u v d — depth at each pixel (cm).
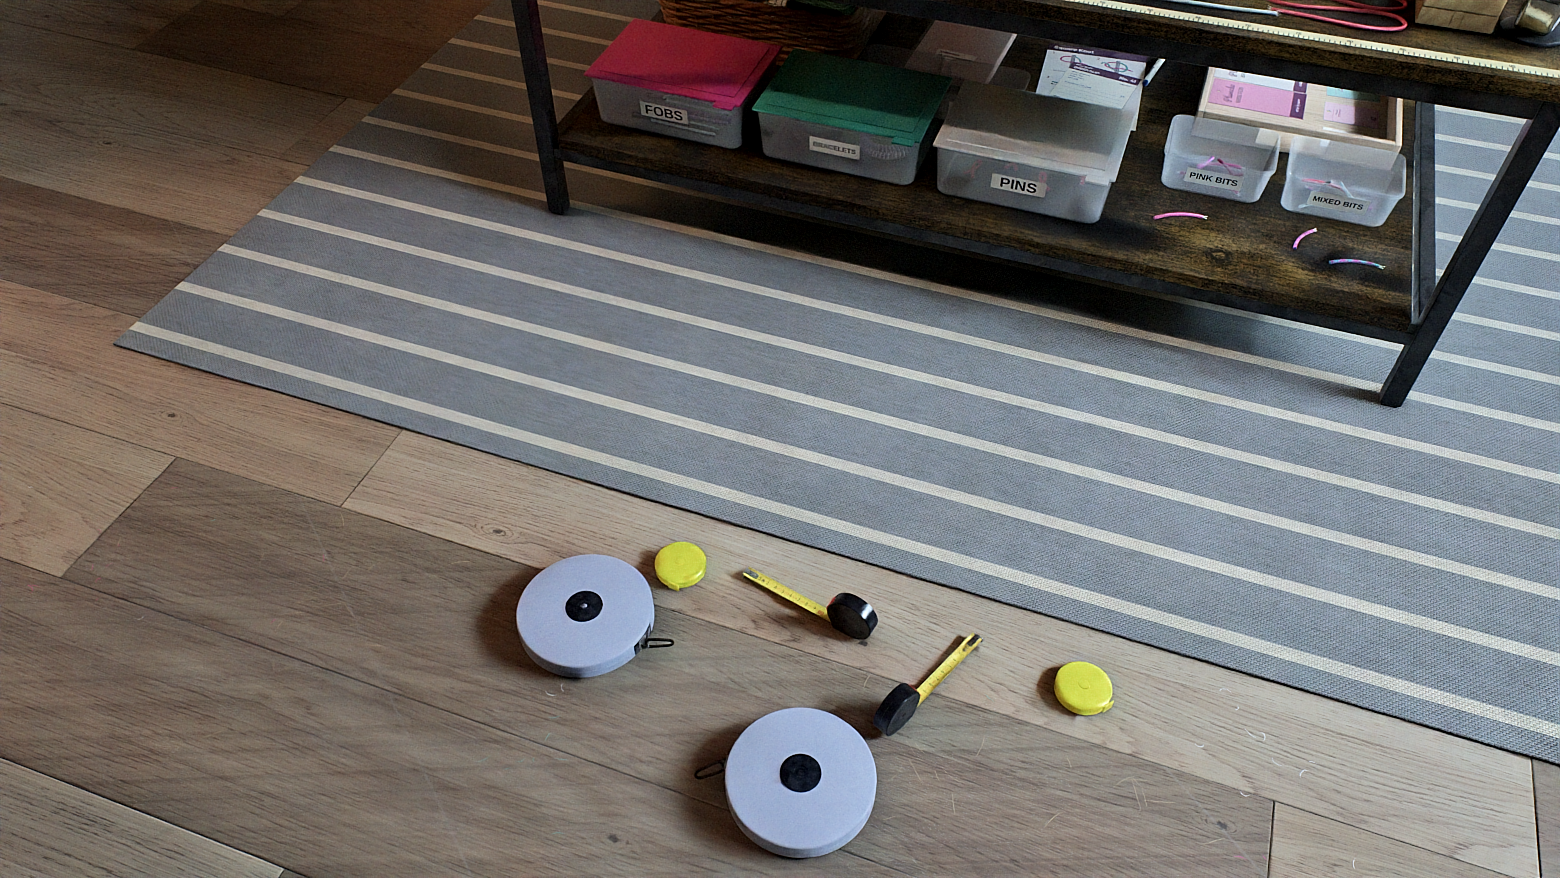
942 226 151.8
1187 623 125.8
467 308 160.6
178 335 156.9
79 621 126.7
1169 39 124.3
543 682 121.4
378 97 197.6
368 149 186.5
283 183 181.0
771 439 144.0
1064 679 119.8
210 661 123.3
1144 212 152.6
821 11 182.6
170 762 115.6
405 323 158.5
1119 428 145.2
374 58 206.1
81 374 152.4
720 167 159.6
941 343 155.7
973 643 123.5
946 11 131.4
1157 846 109.6
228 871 108.2
